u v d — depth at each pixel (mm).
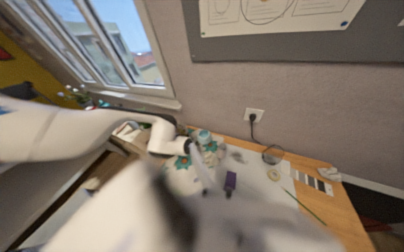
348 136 366
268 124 491
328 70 271
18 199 774
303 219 84
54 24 704
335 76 273
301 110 378
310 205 353
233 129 629
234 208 105
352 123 332
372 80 246
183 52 417
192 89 542
